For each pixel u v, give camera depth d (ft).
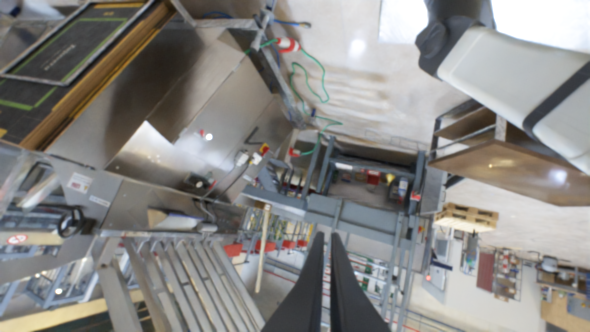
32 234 5.598
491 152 4.572
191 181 5.485
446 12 0.958
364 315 0.180
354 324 0.173
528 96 0.545
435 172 8.912
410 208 8.279
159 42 4.588
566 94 0.470
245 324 5.310
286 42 4.630
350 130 8.846
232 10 4.889
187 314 4.343
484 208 13.873
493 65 0.664
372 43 4.669
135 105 4.206
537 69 0.546
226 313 5.092
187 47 4.323
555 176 4.756
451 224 16.417
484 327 43.070
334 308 0.223
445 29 0.847
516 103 0.566
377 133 8.437
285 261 55.808
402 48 4.577
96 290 29.990
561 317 28.503
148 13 3.851
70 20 4.331
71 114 3.092
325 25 4.578
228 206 6.638
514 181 5.556
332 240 0.280
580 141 0.420
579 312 26.355
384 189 10.492
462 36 0.784
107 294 3.735
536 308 31.944
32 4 6.832
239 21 4.170
